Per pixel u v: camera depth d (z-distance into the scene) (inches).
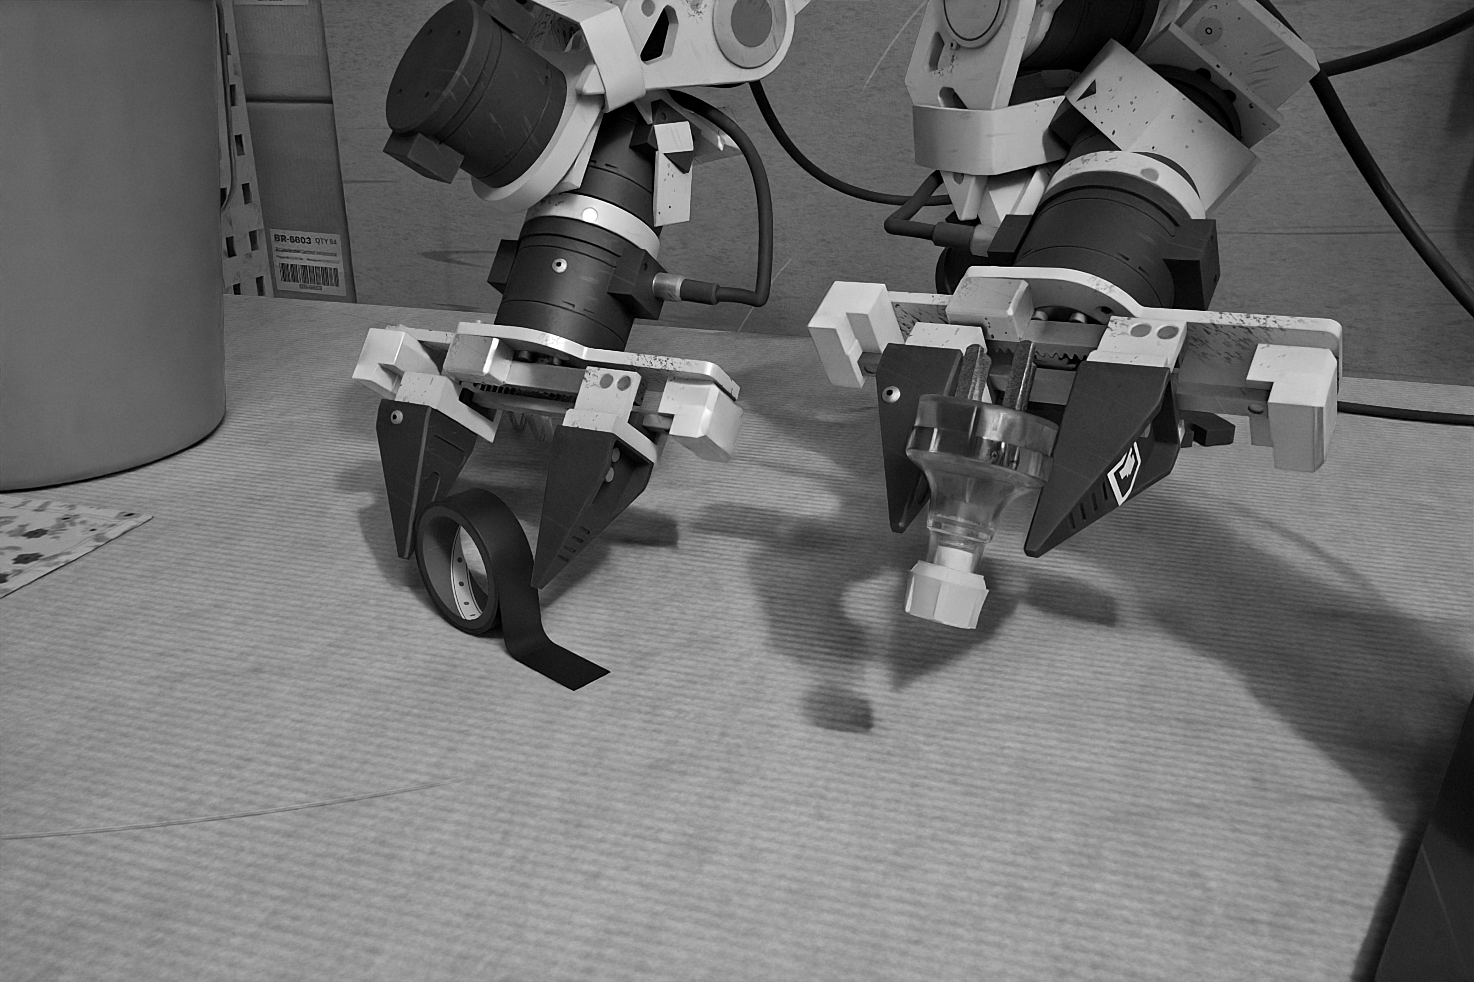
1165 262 15.63
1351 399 29.87
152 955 12.59
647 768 15.62
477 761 15.78
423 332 20.42
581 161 18.88
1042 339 15.28
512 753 15.94
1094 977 12.25
